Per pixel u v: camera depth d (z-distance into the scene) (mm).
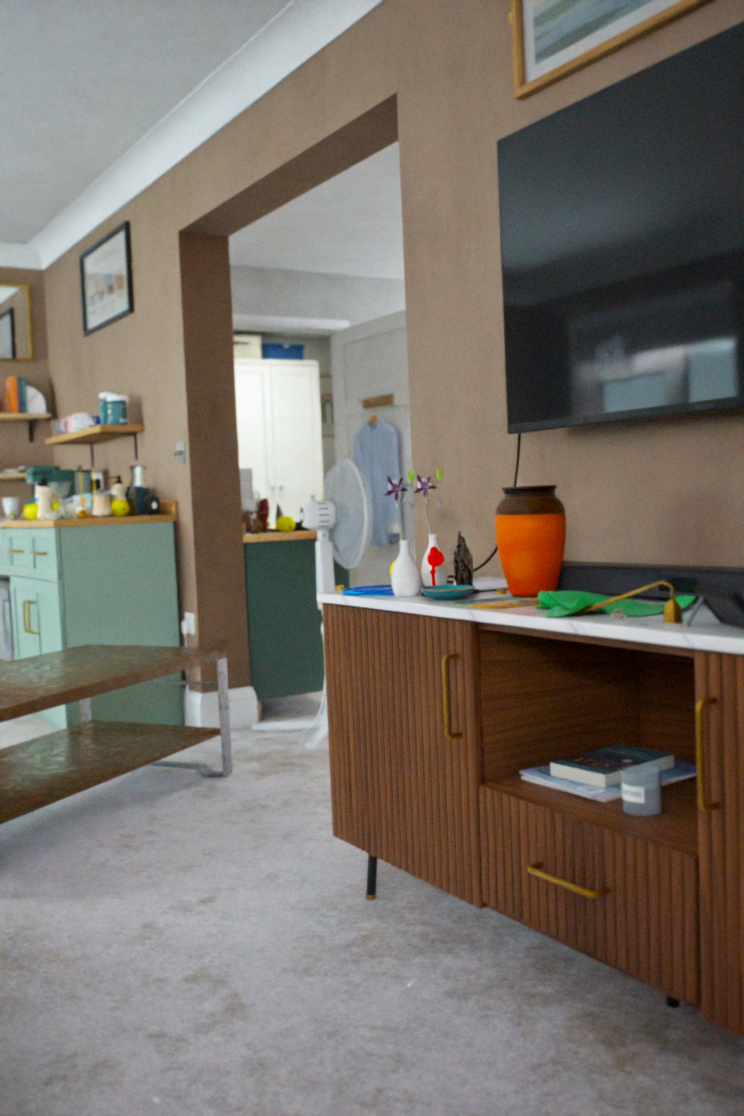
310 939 2248
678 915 1559
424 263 2788
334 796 2441
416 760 2140
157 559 4352
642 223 1979
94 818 3200
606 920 1694
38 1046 1834
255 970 2108
